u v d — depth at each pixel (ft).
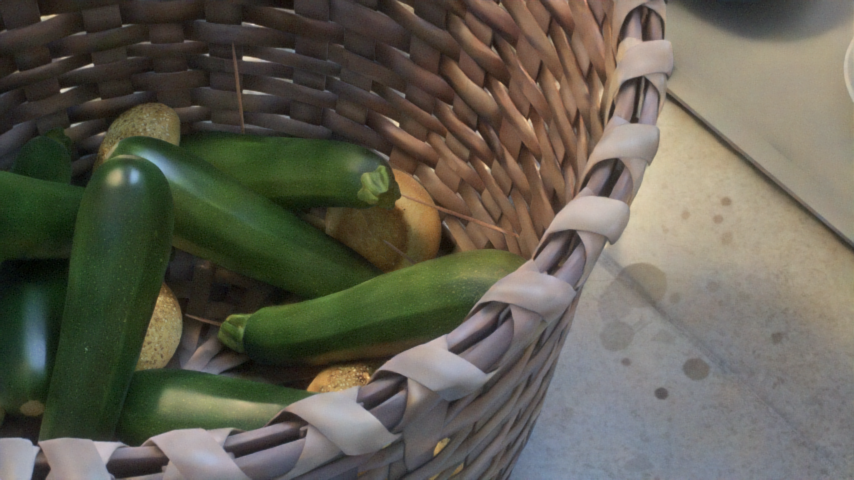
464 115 3.306
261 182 3.310
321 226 3.564
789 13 3.955
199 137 3.455
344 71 3.460
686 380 3.367
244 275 3.302
